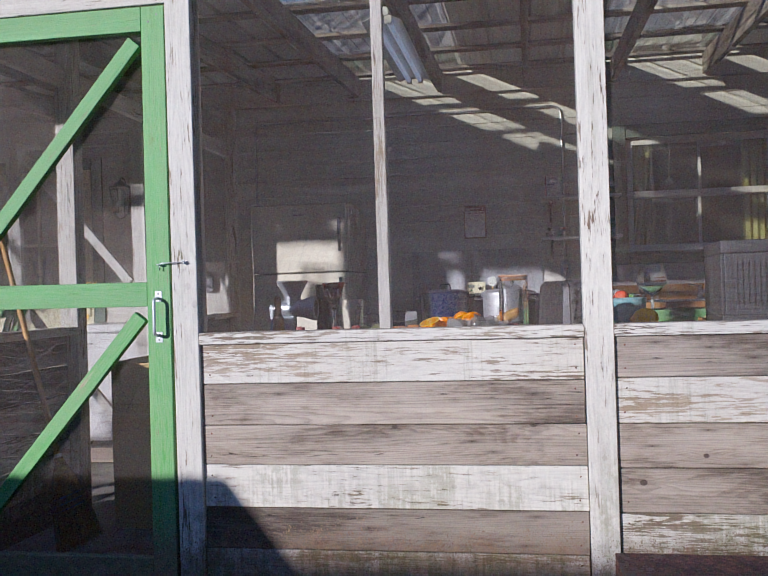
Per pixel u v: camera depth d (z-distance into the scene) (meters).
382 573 2.842
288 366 2.897
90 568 3.002
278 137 6.415
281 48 5.341
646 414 2.699
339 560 2.867
